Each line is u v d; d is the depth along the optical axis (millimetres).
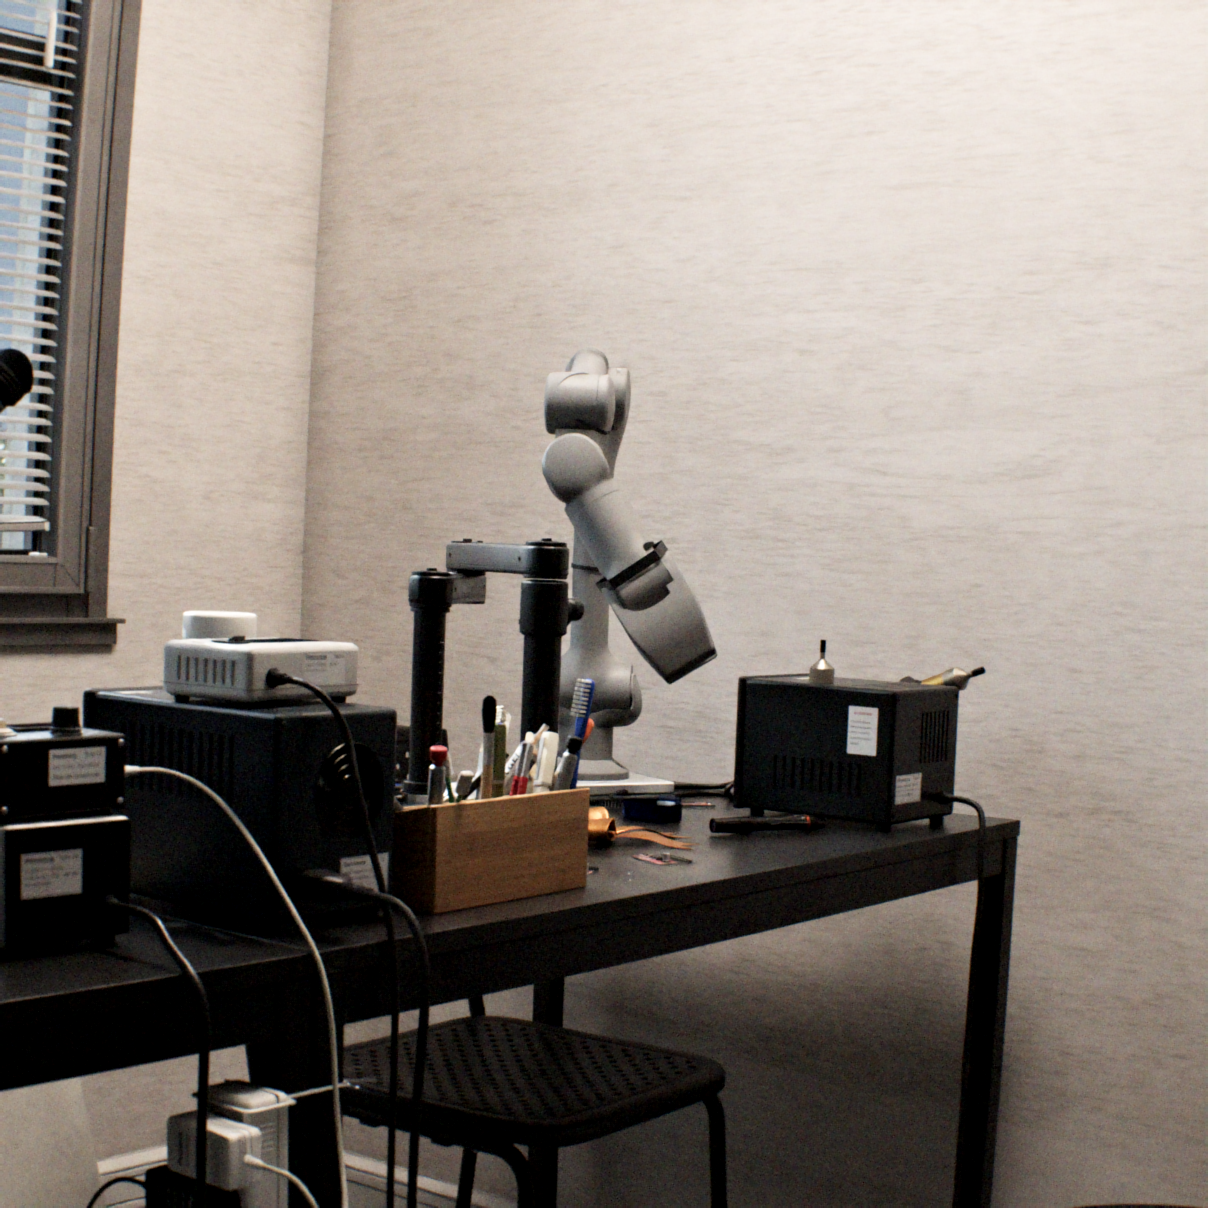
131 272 2767
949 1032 2403
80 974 1276
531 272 2798
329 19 3041
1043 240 2335
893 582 2457
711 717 2615
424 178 2920
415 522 2924
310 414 3055
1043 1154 2323
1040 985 2332
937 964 2415
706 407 2622
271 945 1412
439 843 1568
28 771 1314
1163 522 2246
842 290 2501
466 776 1582
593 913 1650
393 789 1539
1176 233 2233
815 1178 2513
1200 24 2209
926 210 2429
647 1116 2141
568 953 1631
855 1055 2481
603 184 2724
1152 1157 2239
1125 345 2273
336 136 3030
